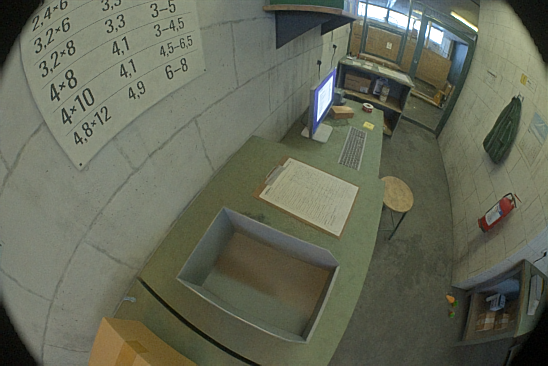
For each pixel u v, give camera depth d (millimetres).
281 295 428
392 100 2210
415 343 847
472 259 939
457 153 1729
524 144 427
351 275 454
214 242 437
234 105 638
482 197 1054
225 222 461
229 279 454
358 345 960
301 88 1188
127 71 246
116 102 257
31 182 116
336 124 1296
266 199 610
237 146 771
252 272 467
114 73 221
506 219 624
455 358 541
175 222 574
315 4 431
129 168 353
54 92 117
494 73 699
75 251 235
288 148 764
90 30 117
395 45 4265
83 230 257
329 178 658
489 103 944
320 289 433
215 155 658
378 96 2246
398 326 994
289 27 602
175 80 370
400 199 1176
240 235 534
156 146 409
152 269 460
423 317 983
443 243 1382
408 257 1361
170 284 438
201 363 303
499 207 677
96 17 109
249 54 573
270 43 647
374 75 2207
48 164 152
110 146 286
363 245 506
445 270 1203
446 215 1578
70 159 199
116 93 248
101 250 312
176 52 327
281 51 752
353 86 2254
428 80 4443
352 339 1000
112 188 321
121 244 376
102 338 187
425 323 940
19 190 85
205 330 366
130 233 401
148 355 214
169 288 430
